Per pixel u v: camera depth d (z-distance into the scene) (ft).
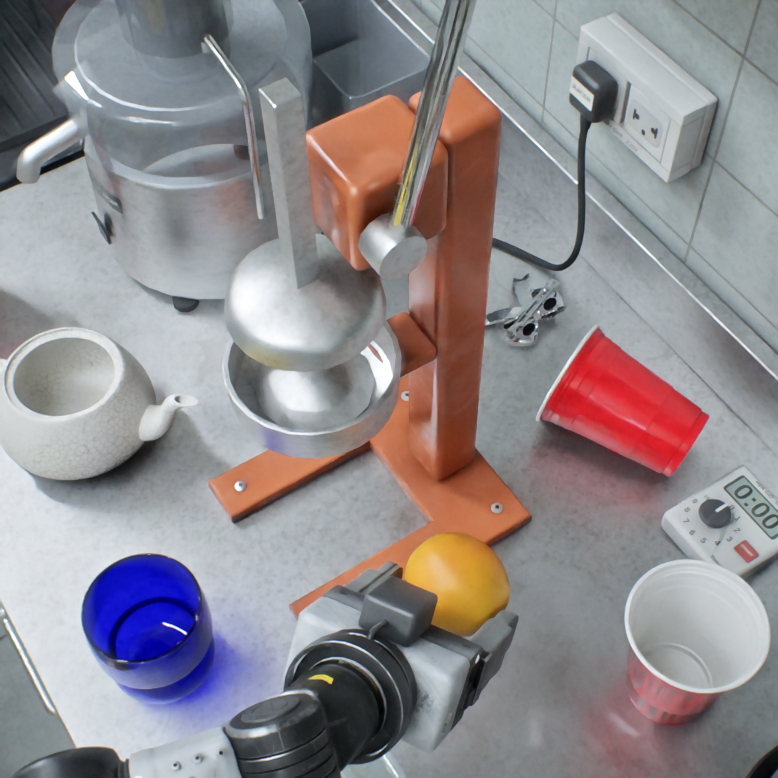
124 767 1.854
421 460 3.213
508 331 3.494
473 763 2.854
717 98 2.927
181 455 3.333
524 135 3.673
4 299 3.644
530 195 3.820
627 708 2.928
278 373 2.608
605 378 3.154
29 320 3.599
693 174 3.153
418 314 2.714
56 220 3.823
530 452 3.335
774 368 3.170
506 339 3.520
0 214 3.838
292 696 1.955
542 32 3.444
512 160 3.812
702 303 3.293
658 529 3.200
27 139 4.020
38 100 4.095
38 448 3.116
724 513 3.085
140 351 3.533
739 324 3.252
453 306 2.604
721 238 3.181
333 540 3.185
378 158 2.147
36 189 3.899
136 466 3.314
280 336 2.301
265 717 1.869
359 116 2.207
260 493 3.212
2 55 4.224
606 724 2.906
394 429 3.324
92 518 3.224
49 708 4.303
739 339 3.224
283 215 2.171
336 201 2.176
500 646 2.382
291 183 2.094
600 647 3.015
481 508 3.185
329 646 2.110
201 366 3.502
